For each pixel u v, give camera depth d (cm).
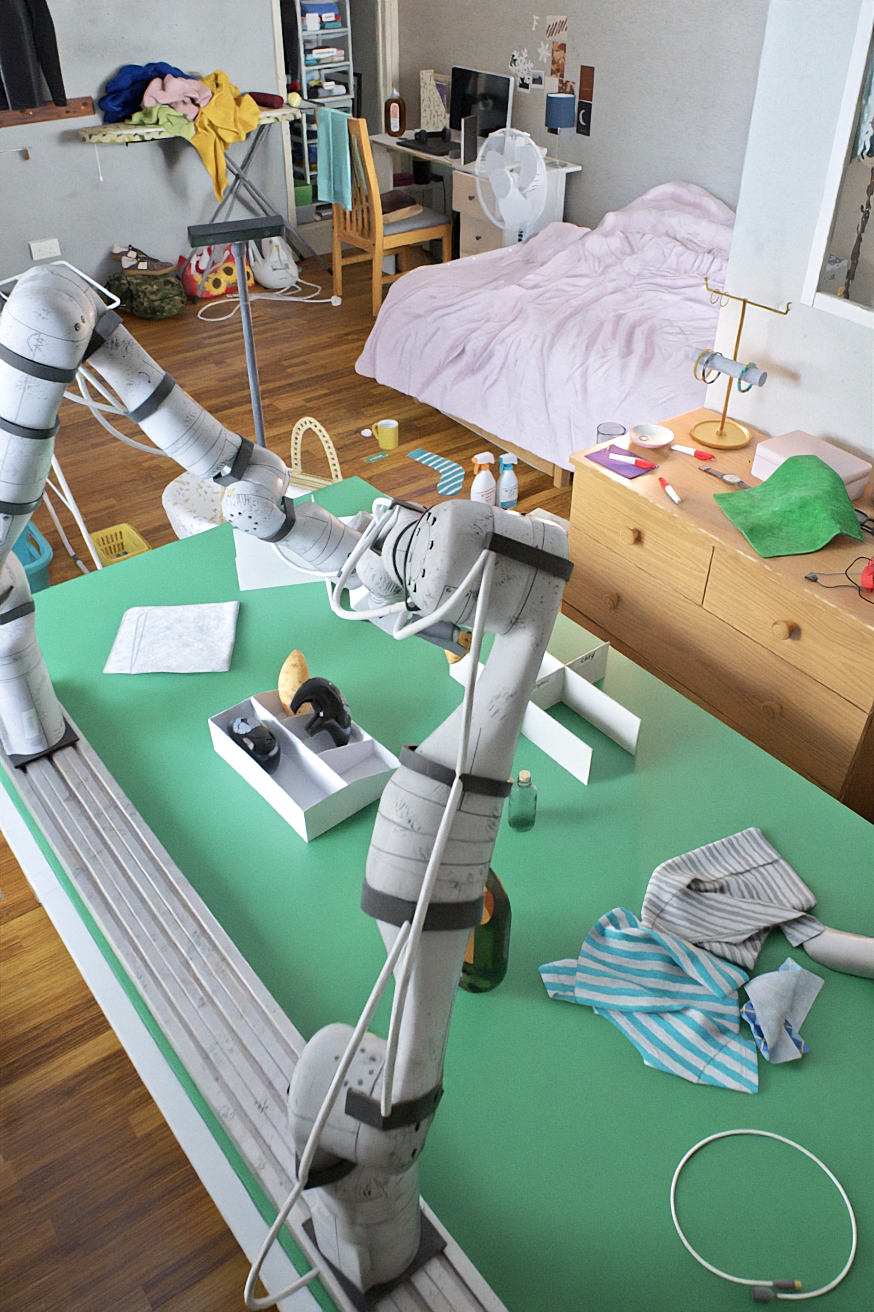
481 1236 97.5
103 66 473.6
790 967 120.8
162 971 117.3
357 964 122.8
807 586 168.7
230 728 147.4
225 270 540.4
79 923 127.9
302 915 128.7
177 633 174.9
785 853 136.4
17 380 104.3
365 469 381.8
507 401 361.1
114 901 125.4
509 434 364.2
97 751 152.7
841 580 170.2
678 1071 111.0
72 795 140.8
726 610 187.4
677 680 207.1
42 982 205.3
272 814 142.5
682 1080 110.5
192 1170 174.9
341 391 439.4
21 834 139.8
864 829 139.6
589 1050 113.6
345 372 456.2
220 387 443.9
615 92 443.7
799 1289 93.1
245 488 119.7
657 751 152.4
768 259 198.4
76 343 102.4
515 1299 92.9
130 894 126.3
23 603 135.5
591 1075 111.1
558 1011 117.6
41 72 459.0
